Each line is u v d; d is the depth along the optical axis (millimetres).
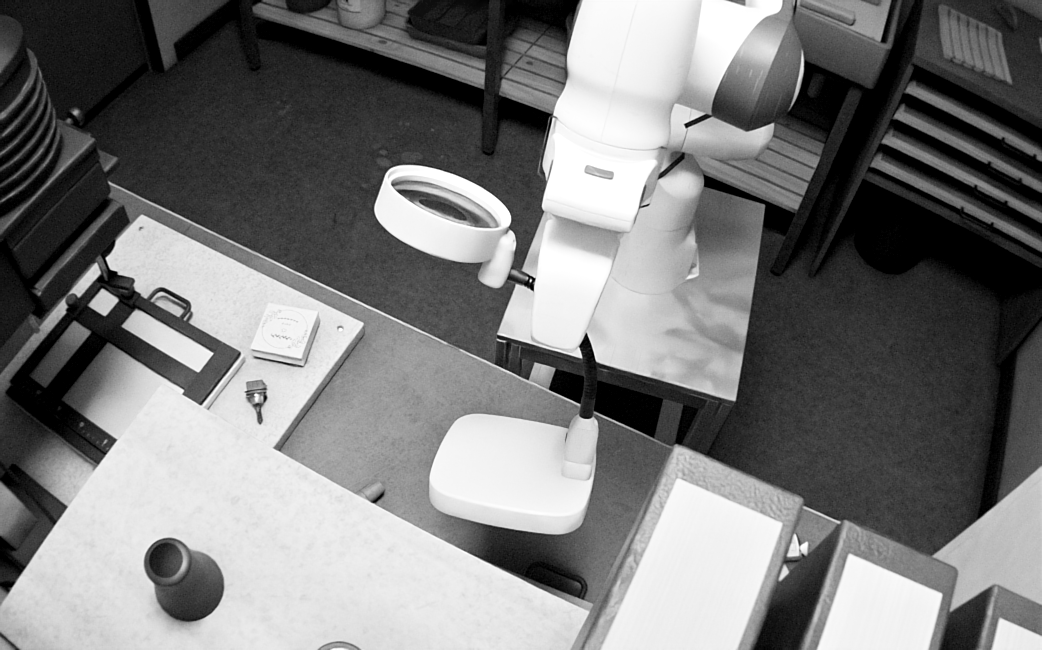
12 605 486
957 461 2189
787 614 303
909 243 2423
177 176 2565
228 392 1092
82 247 764
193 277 1197
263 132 2705
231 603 513
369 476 1070
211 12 2963
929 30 1859
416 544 551
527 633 522
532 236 2521
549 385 2053
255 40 2799
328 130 2727
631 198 562
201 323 1151
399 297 2353
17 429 1022
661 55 533
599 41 536
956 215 2107
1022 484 708
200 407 593
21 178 648
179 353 1101
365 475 1071
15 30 591
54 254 745
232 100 2795
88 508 537
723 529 284
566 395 1923
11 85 589
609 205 556
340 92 2846
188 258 1216
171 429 580
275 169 2607
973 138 1955
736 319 1372
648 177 586
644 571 274
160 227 1248
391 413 1126
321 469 1069
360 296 2345
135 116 2727
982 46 1850
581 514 740
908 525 2066
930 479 2150
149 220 1255
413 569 540
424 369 1169
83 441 996
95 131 2675
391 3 2776
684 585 272
